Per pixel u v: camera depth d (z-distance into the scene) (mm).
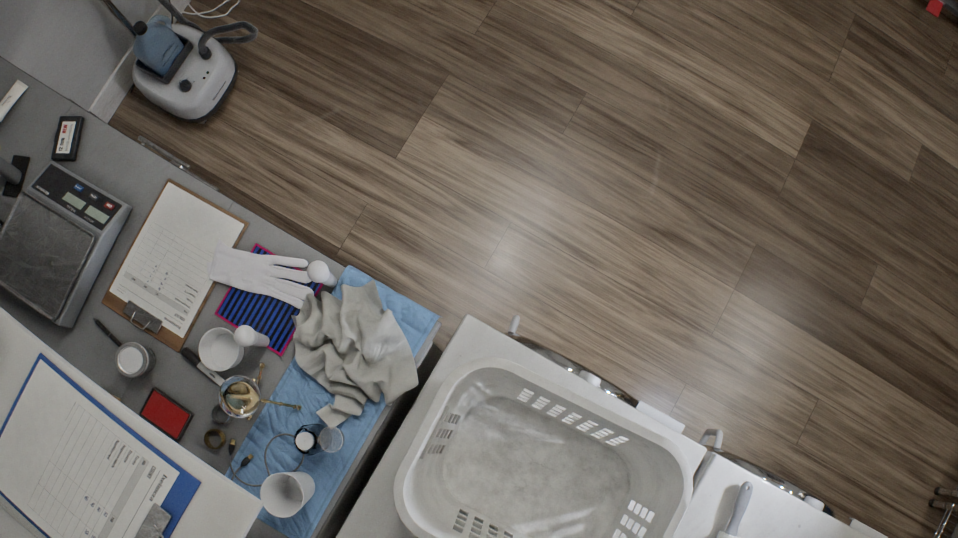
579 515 1522
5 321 991
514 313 2449
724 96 2560
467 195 2514
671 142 2534
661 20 2610
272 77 2595
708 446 1903
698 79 2571
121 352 1442
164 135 2568
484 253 2482
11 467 950
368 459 1632
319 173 2534
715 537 1512
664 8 2618
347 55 2603
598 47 2594
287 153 2547
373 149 2544
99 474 949
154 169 1597
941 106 2551
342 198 2518
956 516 2151
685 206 2498
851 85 2565
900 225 2477
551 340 2433
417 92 2575
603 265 2470
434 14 2623
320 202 2517
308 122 2564
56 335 1540
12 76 1648
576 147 2535
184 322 1536
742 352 2417
